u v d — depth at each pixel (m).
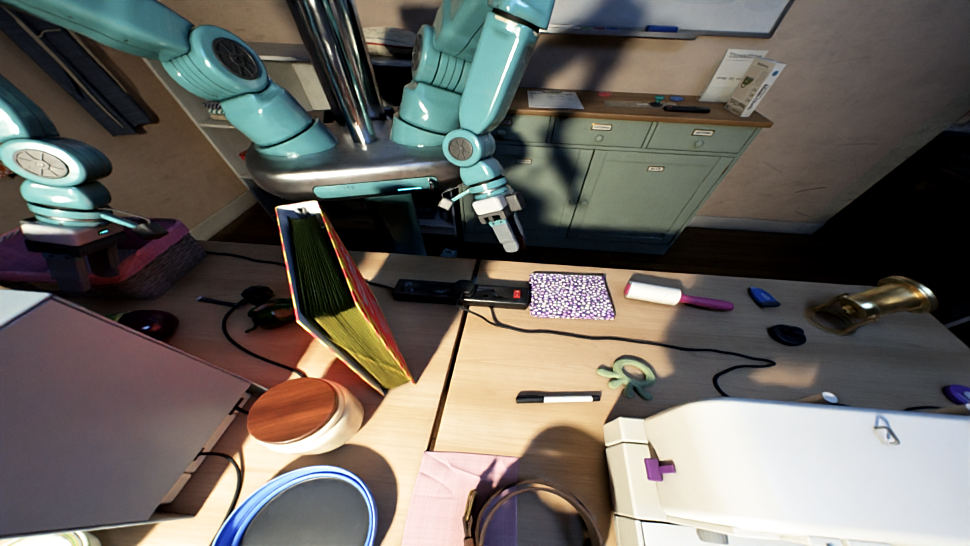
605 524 0.415
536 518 0.418
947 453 0.240
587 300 0.685
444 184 0.731
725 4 1.187
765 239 2.074
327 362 0.576
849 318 0.684
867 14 1.188
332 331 0.337
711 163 1.384
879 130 1.537
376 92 0.782
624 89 1.471
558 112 1.234
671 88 1.452
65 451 0.275
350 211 2.017
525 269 0.775
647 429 0.352
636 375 0.574
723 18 1.222
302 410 0.400
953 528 0.207
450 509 0.422
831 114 1.493
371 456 0.466
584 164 1.438
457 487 0.440
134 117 1.455
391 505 0.424
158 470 0.355
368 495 0.405
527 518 0.417
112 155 1.431
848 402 0.548
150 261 0.636
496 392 0.543
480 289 0.680
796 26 1.233
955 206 2.471
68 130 1.285
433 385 0.549
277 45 1.367
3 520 0.245
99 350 0.288
